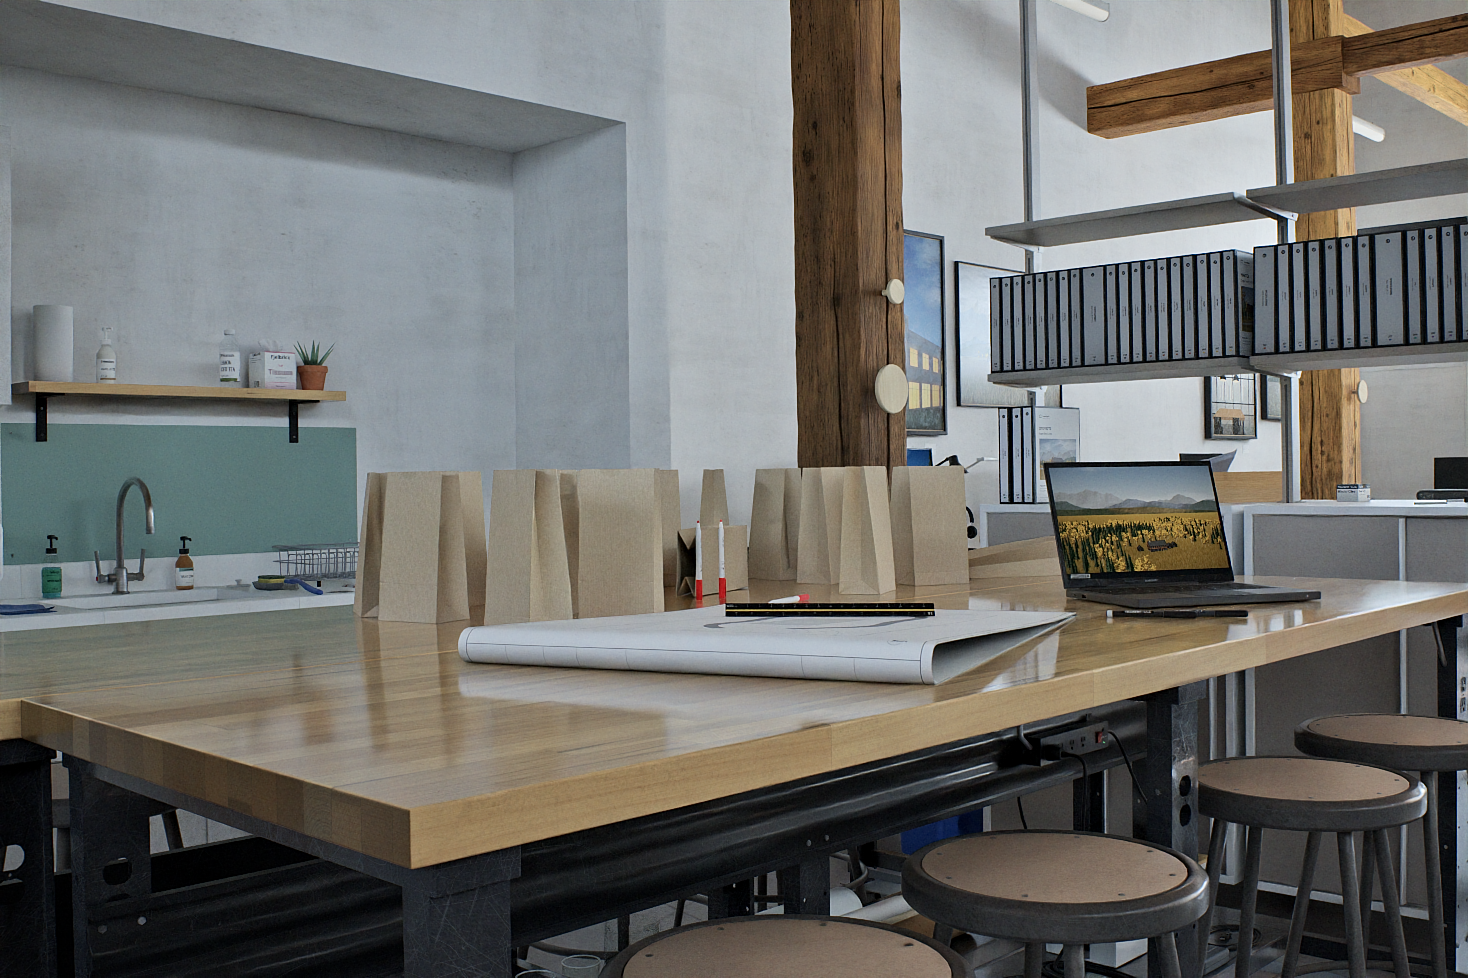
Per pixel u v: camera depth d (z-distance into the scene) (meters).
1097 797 3.259
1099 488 2.724
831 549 3.064
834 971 1.347
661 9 5.306
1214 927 2.968
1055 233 4.448
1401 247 3.613
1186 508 2.760
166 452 4.626
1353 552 3.648
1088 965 2.753
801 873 2.349
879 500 2.840
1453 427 11.703
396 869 1.096
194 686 1.638
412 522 2.371
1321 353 3.745
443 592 2.370
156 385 4.422
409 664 1.819
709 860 2.181
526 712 1.438
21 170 4.305
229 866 1.804
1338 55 8.057
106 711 1.461
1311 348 3.777
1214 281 3.967
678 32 6.617
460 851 1.050
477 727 1.354
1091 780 3.270
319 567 4.995
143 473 4.570
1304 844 3.737
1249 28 10.943
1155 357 4.094
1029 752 2.777
